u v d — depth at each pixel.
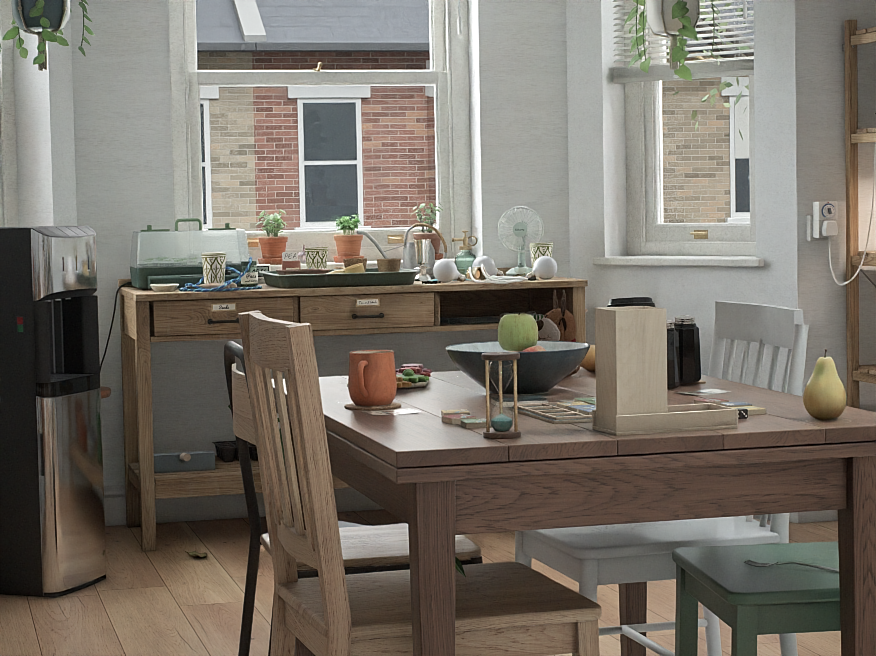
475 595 3.157
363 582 3.281
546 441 2.877
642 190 6.930
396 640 2.973
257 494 6.744
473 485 2.897
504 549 6.044
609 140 6.901
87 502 5.562
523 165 6.943
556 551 3.727
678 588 3.533
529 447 2.849
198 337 6.127
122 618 5.145
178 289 6.308
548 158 6.966
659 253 6.897
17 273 5.386
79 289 5.520
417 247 6.569
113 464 6.627
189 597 5.402
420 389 3.688
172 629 5.002
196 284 6.278
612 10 6.892
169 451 6.674
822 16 6.343
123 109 6.566
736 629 3.145
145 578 5.686
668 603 5.203
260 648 4.772
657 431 2.948
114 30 6.542
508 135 6.922
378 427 3.092
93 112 6.540
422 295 6.300
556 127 6.967
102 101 6.546
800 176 6.356
